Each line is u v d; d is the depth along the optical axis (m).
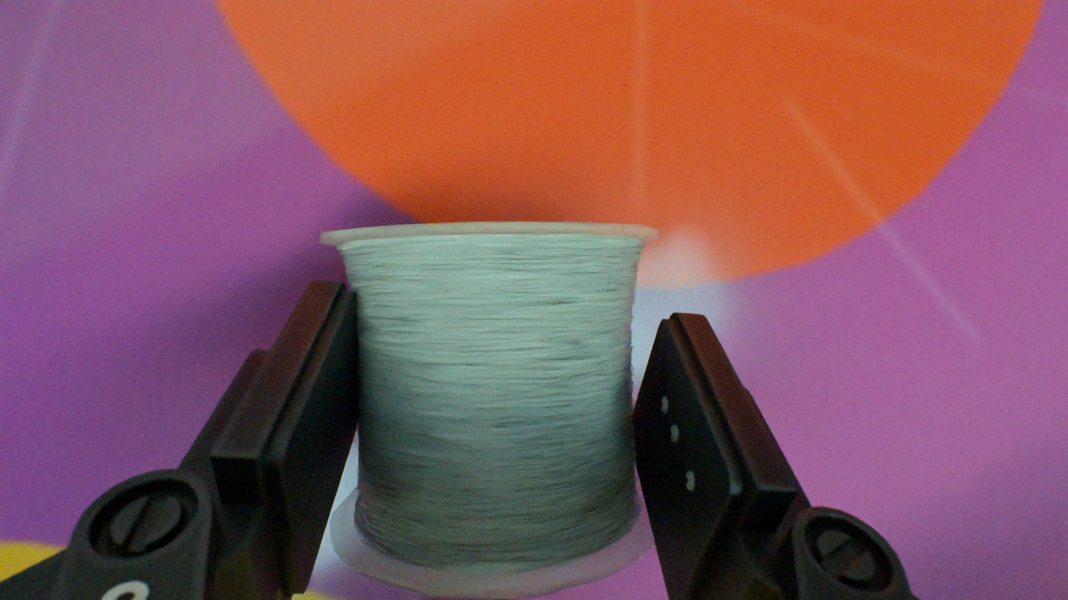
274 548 0.070
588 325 0.091
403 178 0.138
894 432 0.154
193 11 0.131
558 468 0.088
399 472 0.090
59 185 0.129
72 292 0.130
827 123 0.149
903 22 0.151
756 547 0.069
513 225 0.141
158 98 0.131
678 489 0.085
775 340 0.149
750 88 0.147
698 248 0.146
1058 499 0.160
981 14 0.153
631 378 0.145
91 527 0.056
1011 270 0.156
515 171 0.141
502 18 0.139
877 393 0.153
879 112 0.151
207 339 0.133
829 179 0.150
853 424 0.152
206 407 0.134
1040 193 0.157
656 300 0.145
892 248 0.152
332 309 0.088
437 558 0.086
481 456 0.085
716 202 0.146
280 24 0.134
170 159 0.132
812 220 0.149
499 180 0.140
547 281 0.086
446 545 0.086
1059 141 0.157
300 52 0.134
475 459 0.086
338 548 0.138
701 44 0.145
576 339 0.089
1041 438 0.159
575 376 0.089
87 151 0.130
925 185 0.153
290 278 0.135
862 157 0.151
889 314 0.153
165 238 0.132
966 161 0.154
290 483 0.068
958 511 0.156
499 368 0.085
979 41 0.154
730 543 0.072
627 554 0.146
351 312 0.093
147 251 0.132
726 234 0.147
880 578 0.063
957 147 0.154
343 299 0.091
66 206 0.129
